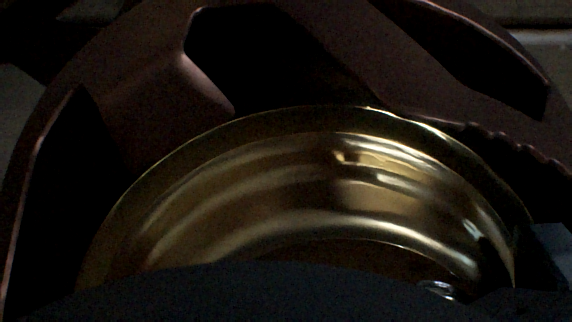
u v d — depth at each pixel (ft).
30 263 0.947
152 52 0.801
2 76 1.211
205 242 0.770
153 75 0.795
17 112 1.224
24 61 1.094
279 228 0.758
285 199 0.774
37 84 1.218
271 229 0.759
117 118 0.801
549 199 0.962
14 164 0.865
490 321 0.413
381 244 0.762
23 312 0.947
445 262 0.771
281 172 0.790
